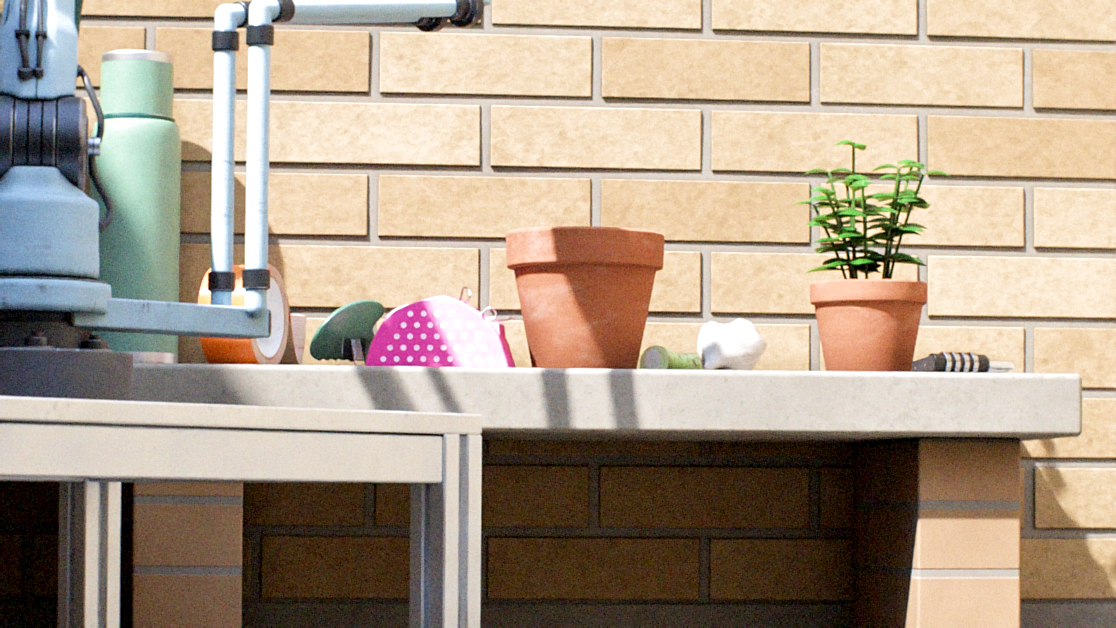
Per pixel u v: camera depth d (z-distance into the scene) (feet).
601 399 8.970
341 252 10.028
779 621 10.115
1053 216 10.313
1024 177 10.322
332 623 9.945
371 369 8.900
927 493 9.198
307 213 10.025
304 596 9.943
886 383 9.071
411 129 10.082
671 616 10.075
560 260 9.347
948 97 10.301
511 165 10.110
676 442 10.118
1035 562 10.231
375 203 10.062
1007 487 9.228
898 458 9.476
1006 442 9.237
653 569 10.079
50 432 6.630
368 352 9.812
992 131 10.309
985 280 10.273
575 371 8.969
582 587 10.049
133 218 9.576
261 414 7.063
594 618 10.045
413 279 10.051
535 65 10.143
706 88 10.204
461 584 7.535
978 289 10.268
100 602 8.570
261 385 8.857
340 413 7.241
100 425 6.957
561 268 9.370
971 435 9.102
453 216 10.080
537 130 10.127
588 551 10.058
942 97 10.299
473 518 7.548
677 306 10.145
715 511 10.118
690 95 10.196
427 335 9.404
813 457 10.177
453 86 10.107
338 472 7.238
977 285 10.269
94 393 7.398
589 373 8.972
